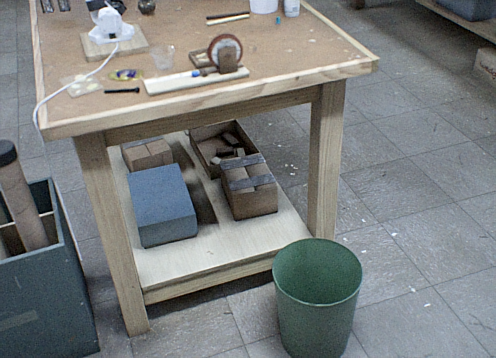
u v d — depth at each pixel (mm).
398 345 1494
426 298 1617
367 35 3165
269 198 1633
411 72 2766
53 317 1392
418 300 1612
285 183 2092
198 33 1386
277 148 2286
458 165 2125
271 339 1529
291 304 1312
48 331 1413
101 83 1189
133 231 1645
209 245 1579
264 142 2328
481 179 2049
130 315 1505
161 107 1107
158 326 1586
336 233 1856
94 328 1520
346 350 1489
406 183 2053
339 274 1477
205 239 1600
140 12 1528
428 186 2032
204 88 1146
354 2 3489
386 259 1748
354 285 1422
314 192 1491
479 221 1868
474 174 2075
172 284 1508
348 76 1215
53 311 1381
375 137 2313
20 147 2400
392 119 2420
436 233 1832
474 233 1823
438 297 1618
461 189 2008
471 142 2244
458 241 1797
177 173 1713
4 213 1495
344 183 2072
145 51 1306
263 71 1194
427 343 1495
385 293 1639
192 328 1574
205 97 1127
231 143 1966
